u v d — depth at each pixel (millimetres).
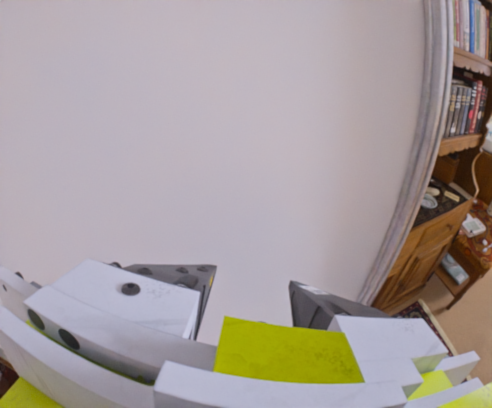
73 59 94
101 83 107
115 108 118
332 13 105
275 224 196
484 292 939
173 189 157
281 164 162
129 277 65
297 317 102
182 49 107
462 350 741
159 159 142
